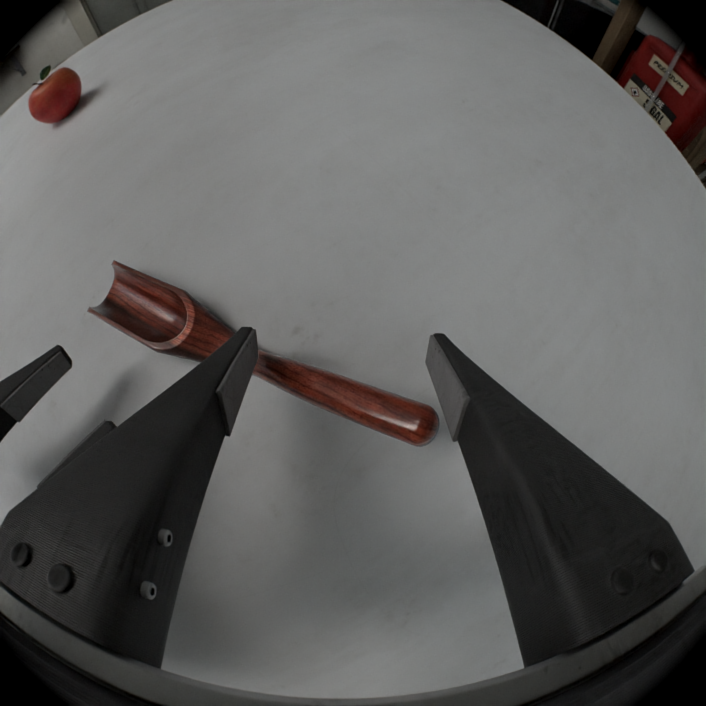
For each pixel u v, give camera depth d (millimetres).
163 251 131
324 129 146
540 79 169
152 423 53
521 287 124
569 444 53
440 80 160
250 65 169
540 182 139
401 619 95
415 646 92
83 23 381
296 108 152
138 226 135
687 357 116
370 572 100
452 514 105
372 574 100
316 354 119
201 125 152
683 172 154
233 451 111
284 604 97
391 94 154
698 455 103
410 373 117
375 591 98
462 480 108
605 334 119
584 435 110
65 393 116
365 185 136
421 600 97
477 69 166
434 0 214
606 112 164
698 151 312
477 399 67
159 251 131
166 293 116
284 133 146
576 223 133
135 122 159
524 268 126
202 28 202
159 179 142
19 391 73
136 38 221
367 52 170
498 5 225
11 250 139
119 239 134
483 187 137
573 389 114
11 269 135
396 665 89
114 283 125
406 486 108
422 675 87
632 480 104
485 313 122
